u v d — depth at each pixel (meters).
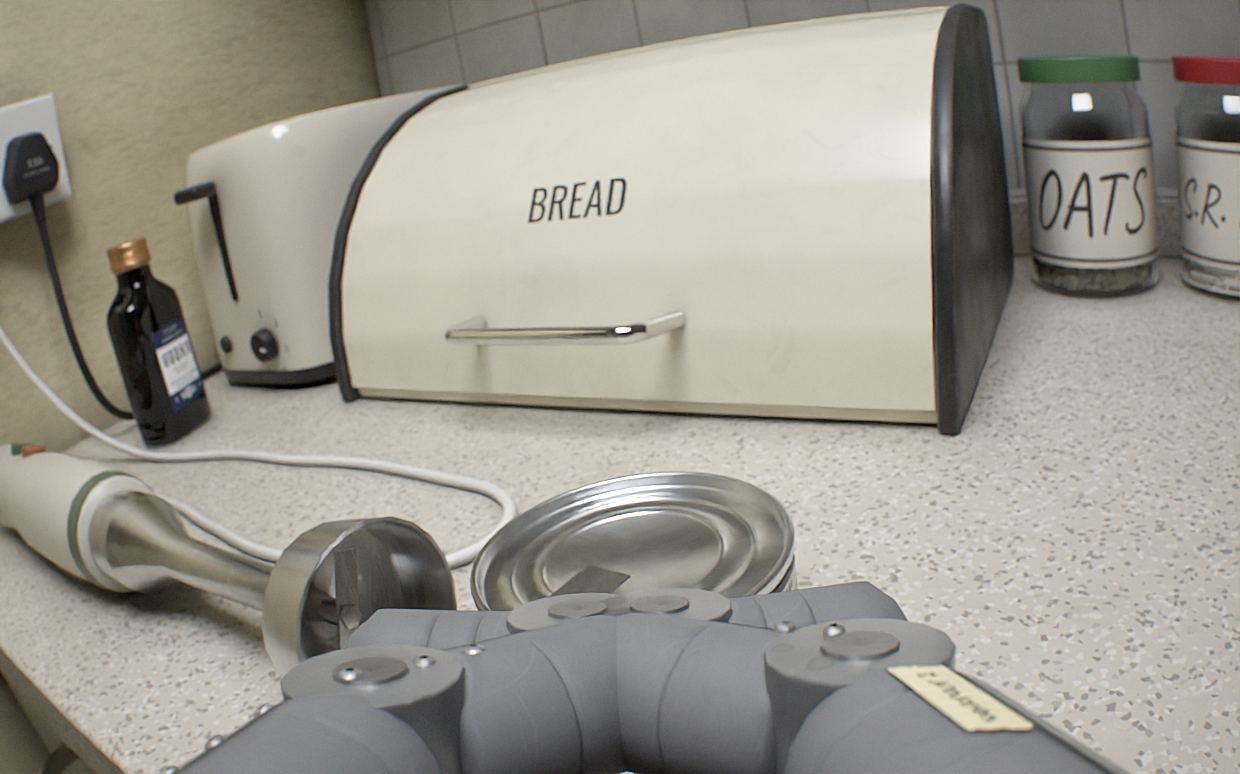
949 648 0.082
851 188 0.356
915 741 0.062
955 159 0.334
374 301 0.508
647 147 0.420
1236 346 0.361
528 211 0.448
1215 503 0.245
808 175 0.368
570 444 0.411
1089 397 0.348
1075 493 0.278
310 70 0.773
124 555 0.290
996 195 0.460
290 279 0.558
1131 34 0.486
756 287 0.378
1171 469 0.274
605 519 0.251
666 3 0.664
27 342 0.541
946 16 0.382
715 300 0.389
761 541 0.224
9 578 0.358
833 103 0.375
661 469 0.367
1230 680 0.169
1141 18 0.477
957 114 0.345
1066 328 0.434
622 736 0.095
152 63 0.618
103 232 0.597
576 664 0.096
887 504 0.302
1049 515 0.269
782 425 0.387
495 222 0.460
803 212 0.367
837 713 0.074
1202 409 0.310
